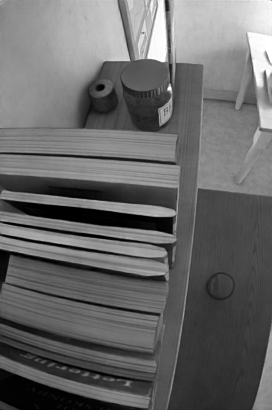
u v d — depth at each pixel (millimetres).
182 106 469
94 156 189
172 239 168
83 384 141
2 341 176
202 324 685
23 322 193
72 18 352
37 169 191
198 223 772
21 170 193
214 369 640
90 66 466
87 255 171
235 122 2024
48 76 329
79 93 440
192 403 613
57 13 305
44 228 185
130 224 208
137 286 194
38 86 310
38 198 187
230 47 1566
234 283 697
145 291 192
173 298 372
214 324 681
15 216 185
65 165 190
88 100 486
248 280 706
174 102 473
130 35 657
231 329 670
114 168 184
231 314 683
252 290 696
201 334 676
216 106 2088
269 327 657
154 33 1142
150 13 914
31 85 294
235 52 1599
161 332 286
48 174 189
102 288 196
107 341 183
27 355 168
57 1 293
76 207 183
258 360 630
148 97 367
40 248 175
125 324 186
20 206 206
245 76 1674
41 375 144
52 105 355
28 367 146
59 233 177
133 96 371
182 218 406
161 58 1498
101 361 167
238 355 644
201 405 607
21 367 147
